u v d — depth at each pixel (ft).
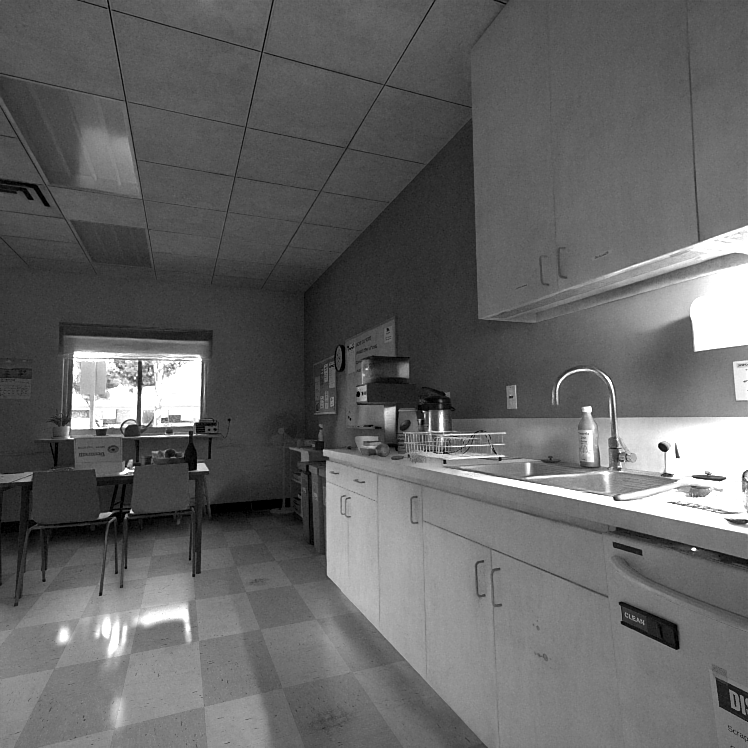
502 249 6.497
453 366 9.535
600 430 6.114
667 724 3.096
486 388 8.496
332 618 8.940
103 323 18.205
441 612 5.797
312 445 16.662
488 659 4.922
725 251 4.712
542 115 5.836
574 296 5.819
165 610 9.511
